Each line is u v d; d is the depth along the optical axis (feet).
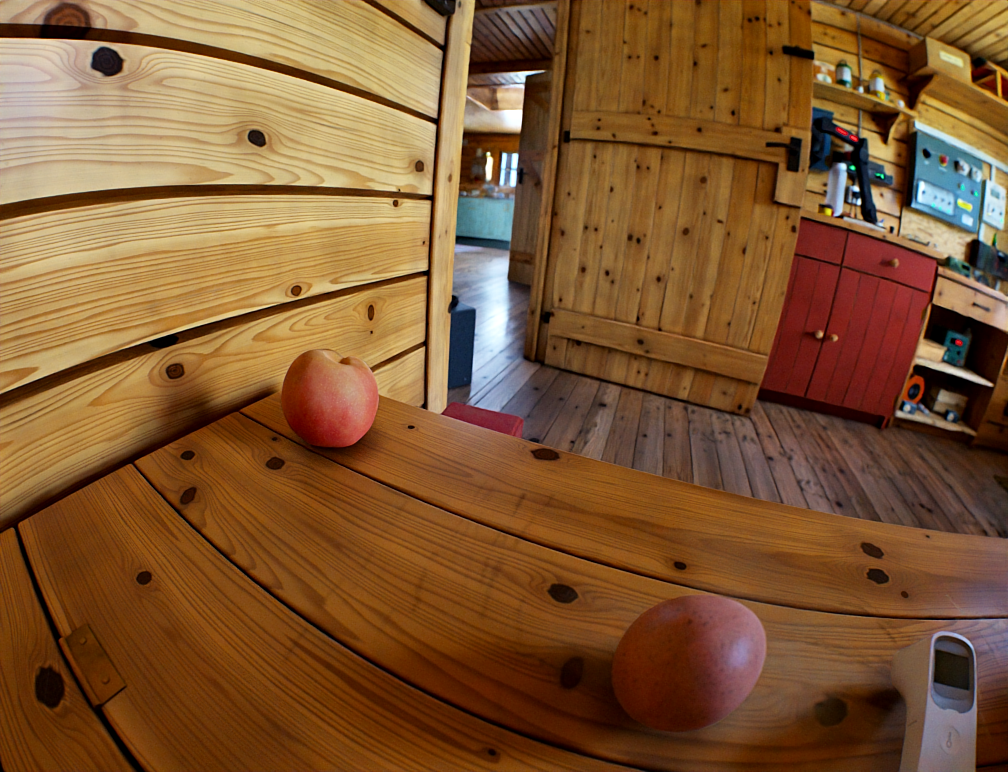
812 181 5.143
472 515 0.835
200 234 1.054
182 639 0.431
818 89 4.367
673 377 5.014
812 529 0.779
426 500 0.871
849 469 3.486
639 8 3.823
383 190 1.860
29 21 0.325
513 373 5.515
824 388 4.641
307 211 1.455
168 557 0.571
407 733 0.390
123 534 0.579
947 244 4.158
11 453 0.553
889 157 4.348
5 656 0.215
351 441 0.977
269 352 1.434
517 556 0.732
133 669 0.344
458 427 1.185
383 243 1.960
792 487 3.243
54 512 0.544
